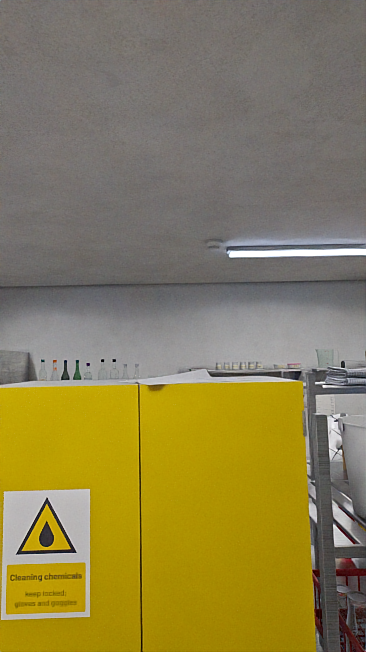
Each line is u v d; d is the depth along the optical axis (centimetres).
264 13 91.8
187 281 389.0
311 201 200.0
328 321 396.8
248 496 99.2
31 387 101.0
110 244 264.2
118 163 158.1
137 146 146.1
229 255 297.5
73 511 98.4
